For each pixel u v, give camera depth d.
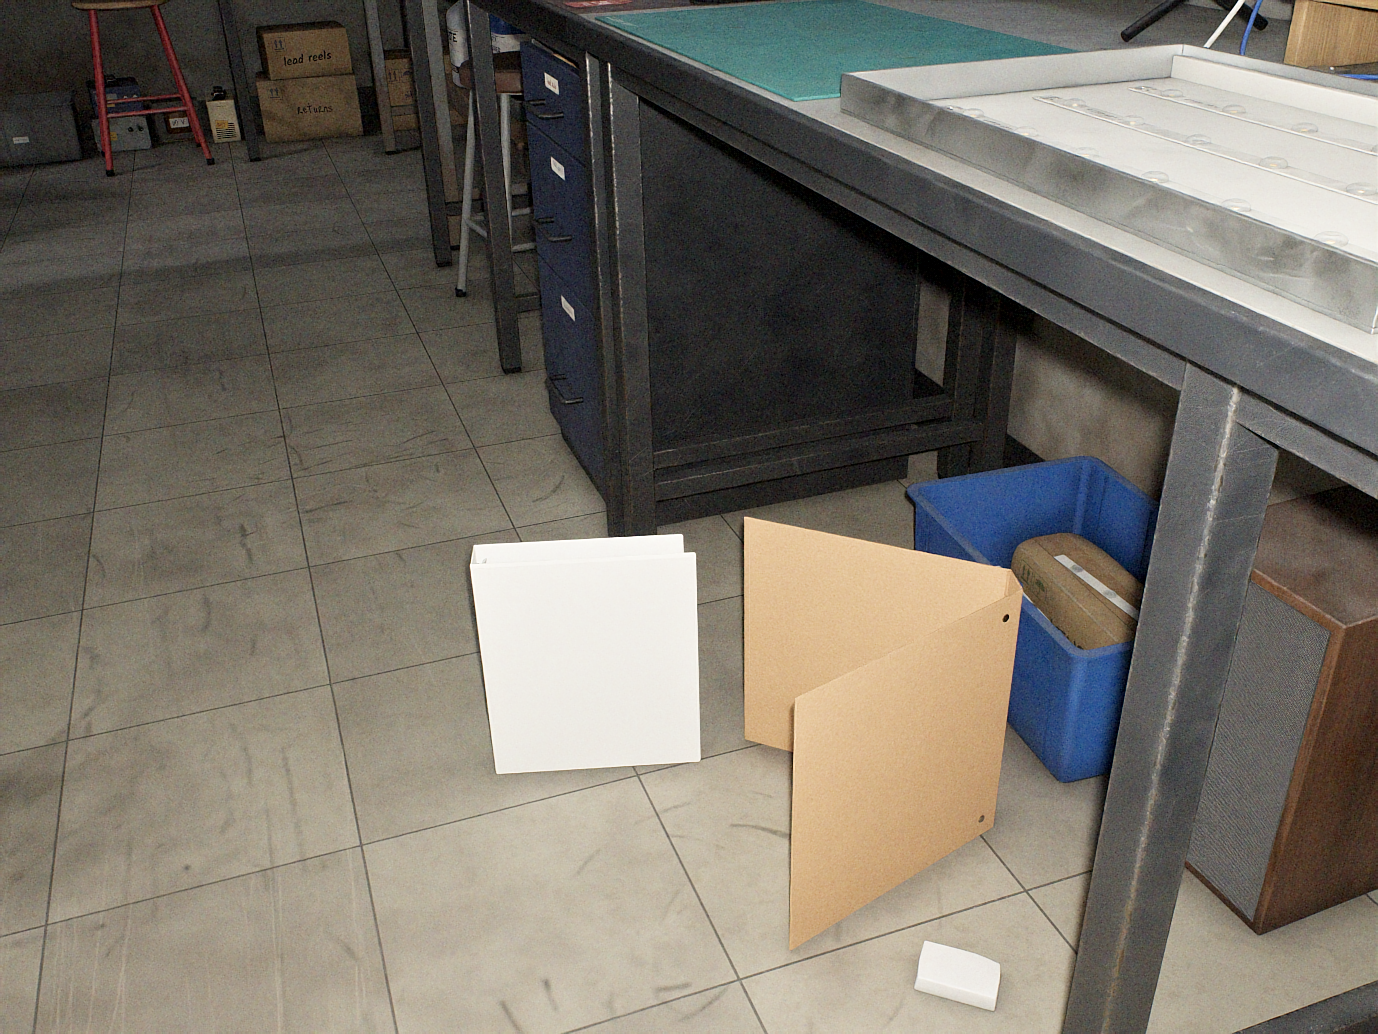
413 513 2.117
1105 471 1.755
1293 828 1.210
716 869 1.380
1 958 1.293
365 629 1.812
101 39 4.683
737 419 2.015
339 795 1.500
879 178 0.877
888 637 1.407
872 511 2.085
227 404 2.542
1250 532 0.682
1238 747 1.247
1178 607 0.704
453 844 1.423
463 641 1.779
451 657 1.746
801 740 1.148
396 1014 1.221
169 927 1.325
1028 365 1.984
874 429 2.055
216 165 4.396
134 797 1.506
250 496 2.186
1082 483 1.803
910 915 1.315
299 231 3.639
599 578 1.399
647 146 1.760
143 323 2.980
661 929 1.307
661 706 1.491
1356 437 0.527
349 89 4.694
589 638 1.437
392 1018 1.217
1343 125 0.902
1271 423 0.617
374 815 1.468
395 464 2.283
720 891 1.351
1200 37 1.289
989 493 1.764
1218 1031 1.181
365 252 3.442
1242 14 1.294
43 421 2.489
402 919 1.327
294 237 3.586
